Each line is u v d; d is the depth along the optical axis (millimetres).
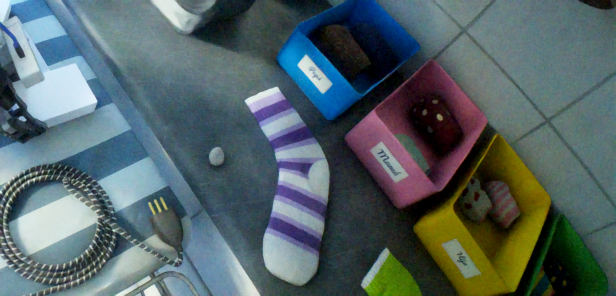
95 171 562
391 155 474
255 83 612
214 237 538
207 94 592
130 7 693
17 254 477
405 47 613
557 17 380
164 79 603
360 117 585
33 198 531
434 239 426
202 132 550
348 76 596
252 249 449
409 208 485
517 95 456
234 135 550
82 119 612
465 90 540
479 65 509
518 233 414
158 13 690
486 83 503
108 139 595
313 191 492
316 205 480
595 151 348
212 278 569
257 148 539
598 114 341
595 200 349
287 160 521
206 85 602
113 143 591
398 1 623
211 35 669
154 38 653
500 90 482
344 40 609
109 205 526
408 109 598
